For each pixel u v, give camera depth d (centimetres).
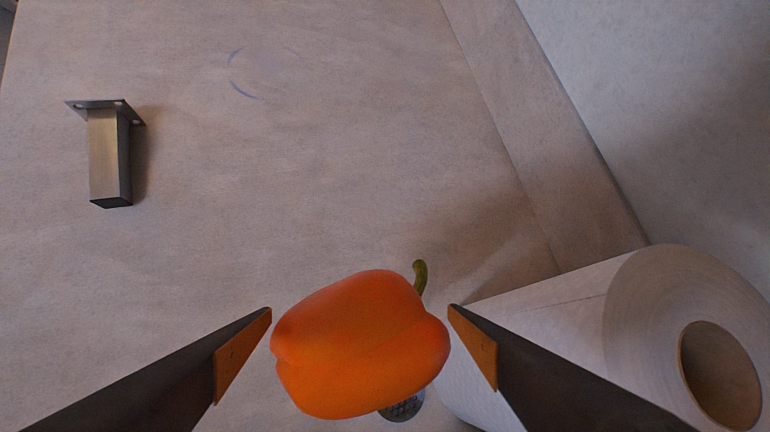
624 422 6.4
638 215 31.8
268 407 28.8
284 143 39.6
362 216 38.2
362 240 37.0
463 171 44.2
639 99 29.9
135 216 32.5
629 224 31.6
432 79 49.8
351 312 14.9
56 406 25.6
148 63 39.6
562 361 9.5
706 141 25.6
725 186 24.9
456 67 52.2
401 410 31.2
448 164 44.1
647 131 29.7
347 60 47.3
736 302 15.9
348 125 42.8
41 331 27.2
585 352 14.0
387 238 37.8
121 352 27.9
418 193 41.2
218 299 31.3
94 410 6.7
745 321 15.5
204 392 9.7
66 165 32.8
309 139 40.6
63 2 40.3
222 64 42.1
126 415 6.7
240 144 38.2
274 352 15.6
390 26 52.4
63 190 31.9
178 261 31.8
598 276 15.9
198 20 44.0
